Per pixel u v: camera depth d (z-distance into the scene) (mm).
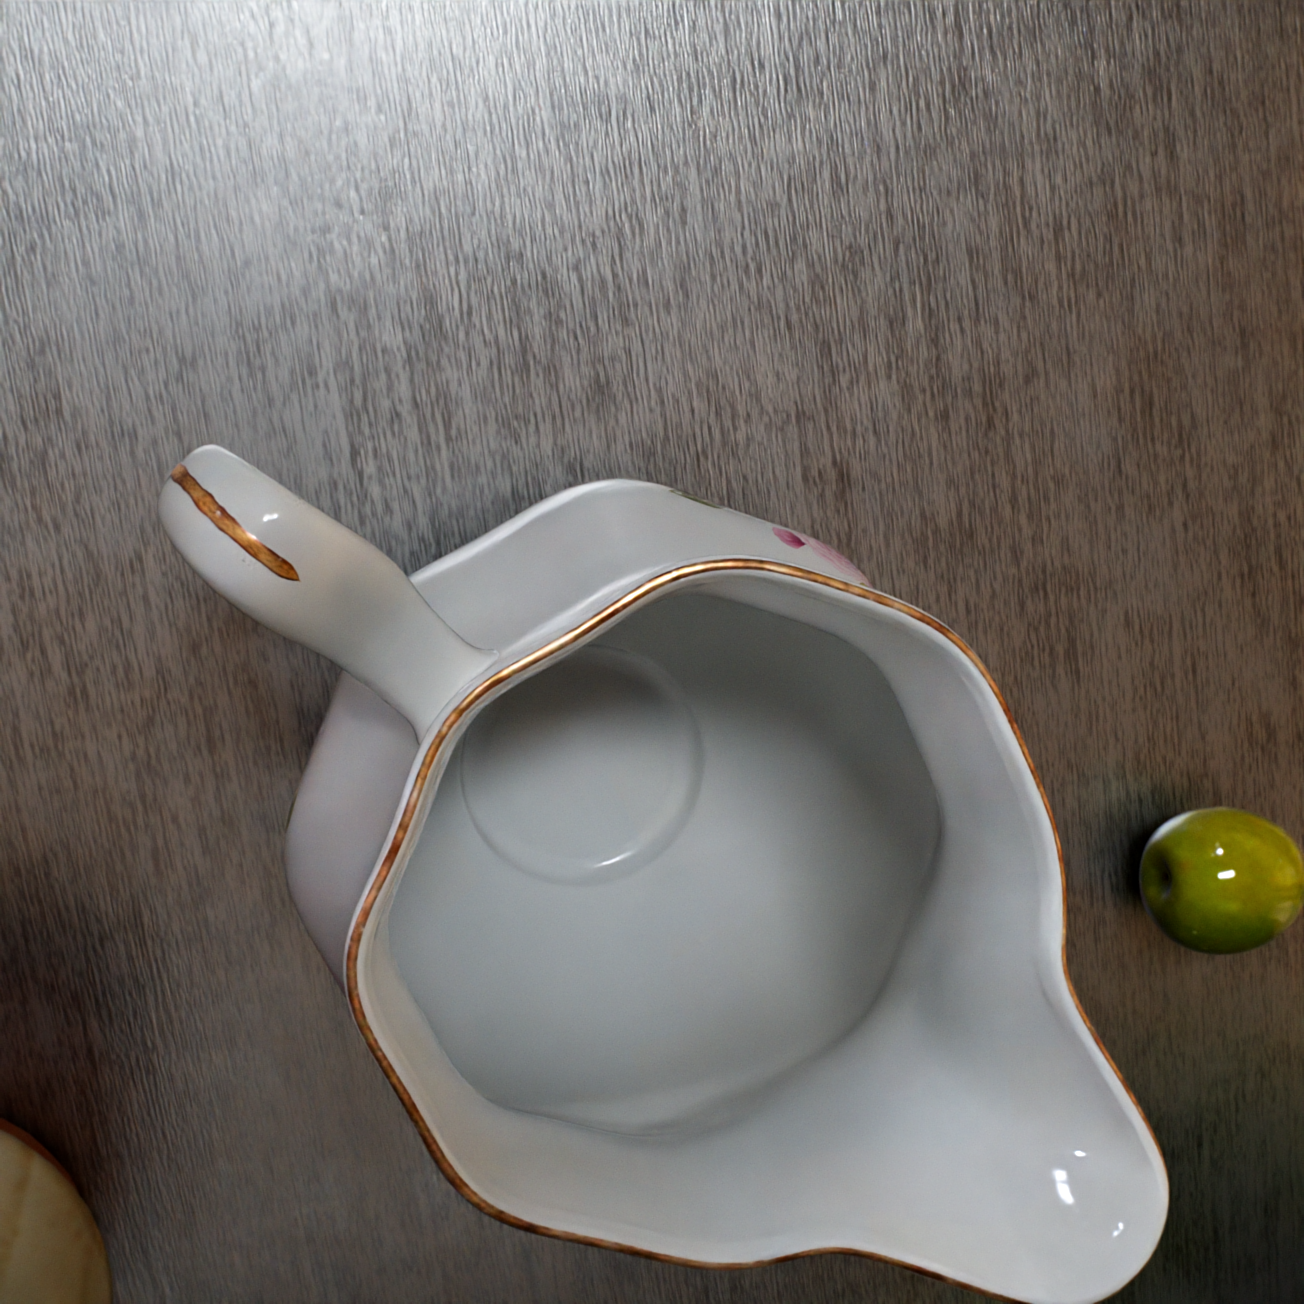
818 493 248
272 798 236
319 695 235
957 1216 179
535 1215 168
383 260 228
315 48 222
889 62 240
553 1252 257
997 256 249
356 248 227
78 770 229
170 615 229
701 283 239
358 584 160
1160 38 249
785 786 239
